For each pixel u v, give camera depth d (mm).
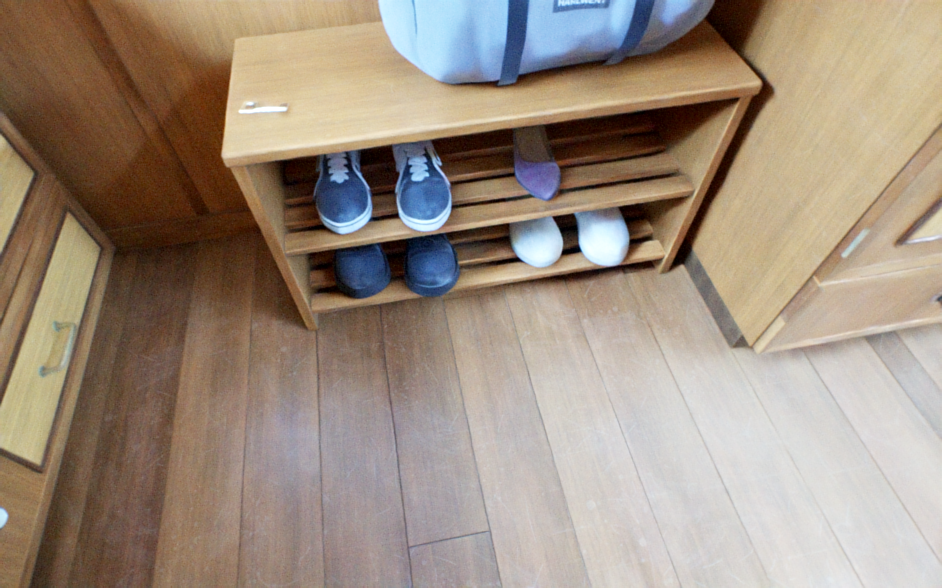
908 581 805
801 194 785
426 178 920
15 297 833
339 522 879
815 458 917
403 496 900
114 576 842
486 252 1123
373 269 1039
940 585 801
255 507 897
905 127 612
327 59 850
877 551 830
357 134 737
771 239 865
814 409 968
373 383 1025
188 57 923
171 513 895
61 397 894
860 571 815
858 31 651
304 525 878
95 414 1005
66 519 895
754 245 909
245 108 778
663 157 1012
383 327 1099
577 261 1102
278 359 1062
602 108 765
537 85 792
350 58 850
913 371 1006
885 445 927
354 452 947
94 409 1011
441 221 903
